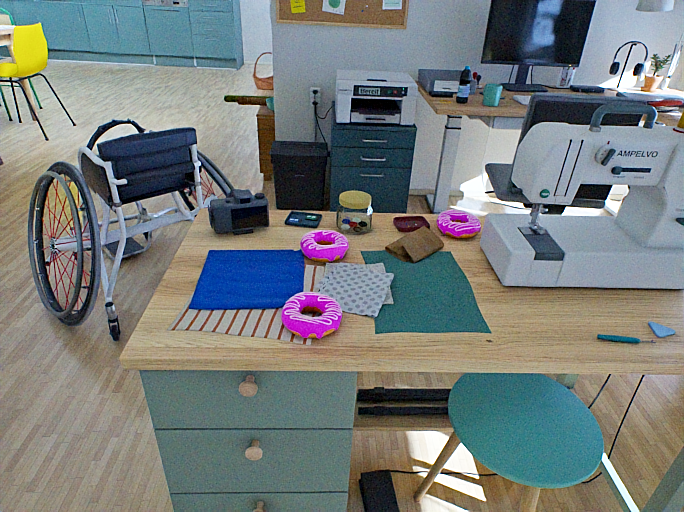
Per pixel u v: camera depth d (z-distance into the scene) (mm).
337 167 2502
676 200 863
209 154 3701
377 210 2643
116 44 6587
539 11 2466
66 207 2791
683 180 843
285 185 2813
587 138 804
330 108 2730
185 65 6815
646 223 912
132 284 2153
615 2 2639
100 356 1752
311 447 874
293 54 2718
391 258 1001
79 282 1647
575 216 1022
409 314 836
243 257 971
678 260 900
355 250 1024
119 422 1505
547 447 958
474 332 803
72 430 1473
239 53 6917
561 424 1010
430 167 3107
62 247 1807
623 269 907
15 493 1296
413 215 1189
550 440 973
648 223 907
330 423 841
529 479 895
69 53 6689
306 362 731
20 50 3502
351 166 2509
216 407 809
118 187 1721
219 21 6477
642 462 1470
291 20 2613
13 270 2207
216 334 768
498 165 2380
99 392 1606
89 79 5795
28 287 2099
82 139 3859
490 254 987
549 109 1803
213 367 730
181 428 839
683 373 771
